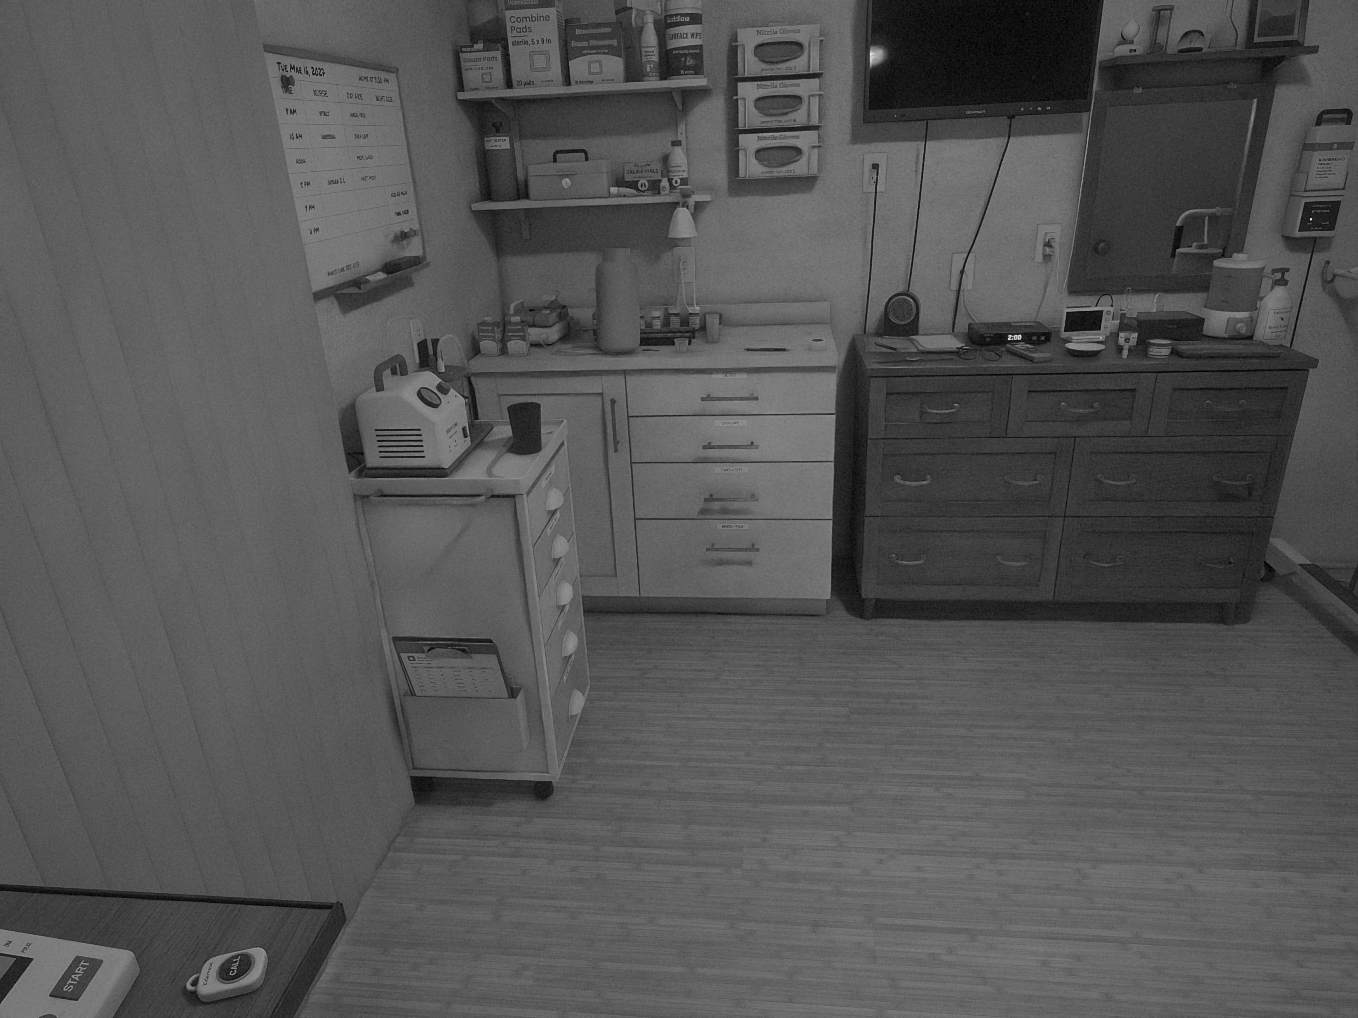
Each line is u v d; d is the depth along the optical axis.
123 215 1.193
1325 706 2.369
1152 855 1.920
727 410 2.629
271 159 1.543
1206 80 2.560
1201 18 2.503
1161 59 2.424
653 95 2.734
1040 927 1.761
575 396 2.671
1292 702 2.392
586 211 2.892
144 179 1.232
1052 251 2.726
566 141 2.814
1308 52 2.381
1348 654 2.589
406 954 1.770
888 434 2.589
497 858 1.998
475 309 2.767
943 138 2.694
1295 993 1.605
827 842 1.998
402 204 2.201
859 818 2.063
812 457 2.657
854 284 2.890
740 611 2.969
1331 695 2.412
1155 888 1.837
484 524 1.873
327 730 1.738
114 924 0.878
